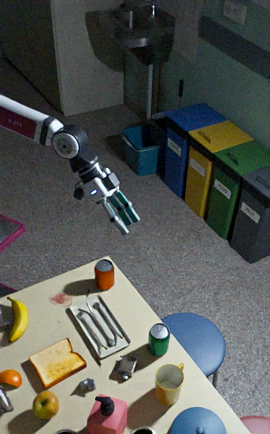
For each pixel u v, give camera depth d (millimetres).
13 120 1055
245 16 2505
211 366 1680
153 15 3072
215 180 2682
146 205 3022
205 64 2919
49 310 1432
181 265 2666
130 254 2680
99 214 2900
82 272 1559
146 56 3064
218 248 2808
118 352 1353
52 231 2739
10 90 3874
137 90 3711
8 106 1047
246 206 2534
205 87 3002
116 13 3088
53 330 1382
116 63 3660
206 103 3055
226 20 2631
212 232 2909
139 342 1386
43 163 3208
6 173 3078
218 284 2593
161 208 3019
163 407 1248
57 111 3727
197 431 1170
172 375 1273
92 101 3750
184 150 2840
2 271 2475
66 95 3575
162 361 1348
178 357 1365
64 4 3123
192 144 2729
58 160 3255
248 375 2196
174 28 3024
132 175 3240
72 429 1179
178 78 3204
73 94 3606
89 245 2692
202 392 1294
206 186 2799
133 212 1199
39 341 1350
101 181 1108
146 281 2544
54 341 1355
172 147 2932
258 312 2481
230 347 2297
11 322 1385
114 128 3653
